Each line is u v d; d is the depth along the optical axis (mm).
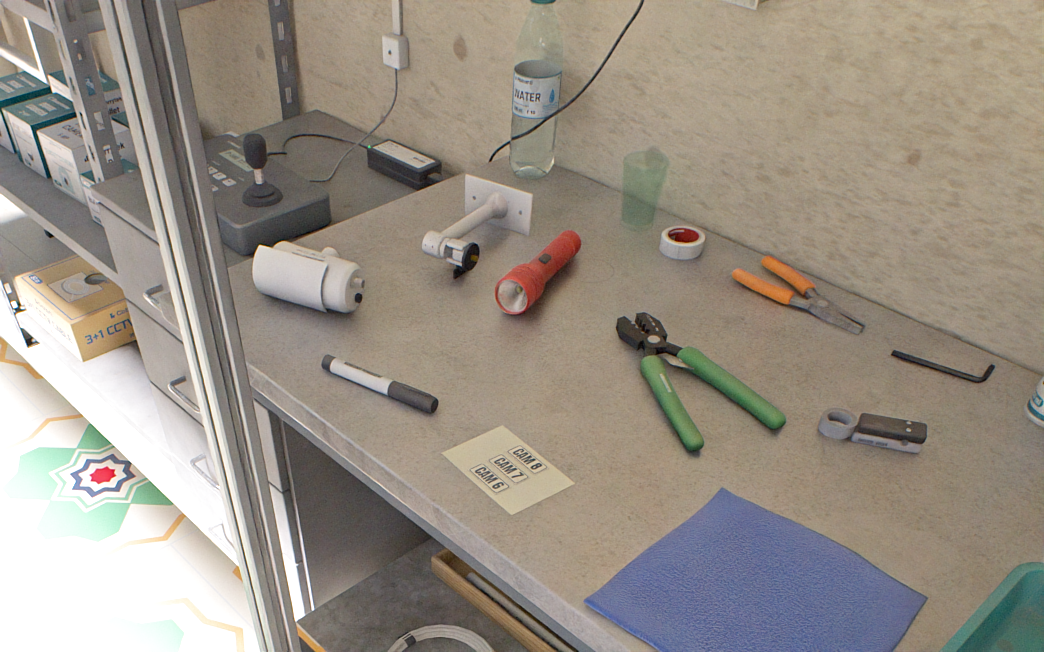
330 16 1509
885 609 742
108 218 1472
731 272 1093
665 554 786
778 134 1045
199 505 1894
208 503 1842
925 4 873
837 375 956
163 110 334
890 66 923
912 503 829
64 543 721
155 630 662
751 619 739
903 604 743
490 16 1264
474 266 1088
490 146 1389
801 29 968
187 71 331
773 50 1001
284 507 1541
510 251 1136
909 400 927
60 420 824
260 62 1720
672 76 1106
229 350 416
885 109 946
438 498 845
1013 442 881
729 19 1020
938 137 923
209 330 402
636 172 1215
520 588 801
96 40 2164
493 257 1127
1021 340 962
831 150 1009
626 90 1164
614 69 1161
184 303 400
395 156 1430
